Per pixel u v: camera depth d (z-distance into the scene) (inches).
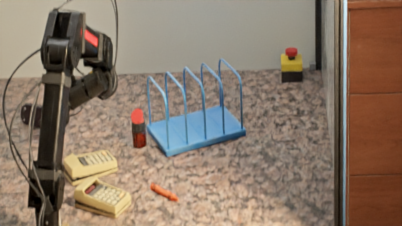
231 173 99.53
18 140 109.21
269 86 117.42
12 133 110.86
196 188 97.35
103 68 101.81
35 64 124.07
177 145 103.99
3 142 109.02
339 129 83.10
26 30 122.62
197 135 105.69
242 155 102.72
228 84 118.71
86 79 100.10
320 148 102.93
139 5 120.42
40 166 89.82
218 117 109.19
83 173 99.45
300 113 110.49
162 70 123.06
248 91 116.57
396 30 123.90
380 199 132.00
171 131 106.95
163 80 121.04
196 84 119.33
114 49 122.59
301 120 108.94
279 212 92.38
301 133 106.20
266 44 120.88
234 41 121.06
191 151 104.25
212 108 111.36
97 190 95.44
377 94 126.99
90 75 100.08
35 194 89.57
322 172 98.46
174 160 102.75
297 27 119.85
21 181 100.92
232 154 103.06
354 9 123.41
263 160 101.47
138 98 116.89
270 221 91.10
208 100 115.11
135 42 122.07
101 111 114.40
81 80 100.59
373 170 130.64
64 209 95.44
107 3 120.63
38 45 123.17
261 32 120.41
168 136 102.92
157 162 102.61
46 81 90.24
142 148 105.59
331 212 91.75
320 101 112.87
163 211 93.92
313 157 101.32
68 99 100.49
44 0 121.11
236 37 120.87
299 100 113.48
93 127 110.85
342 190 84.80
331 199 93.80
